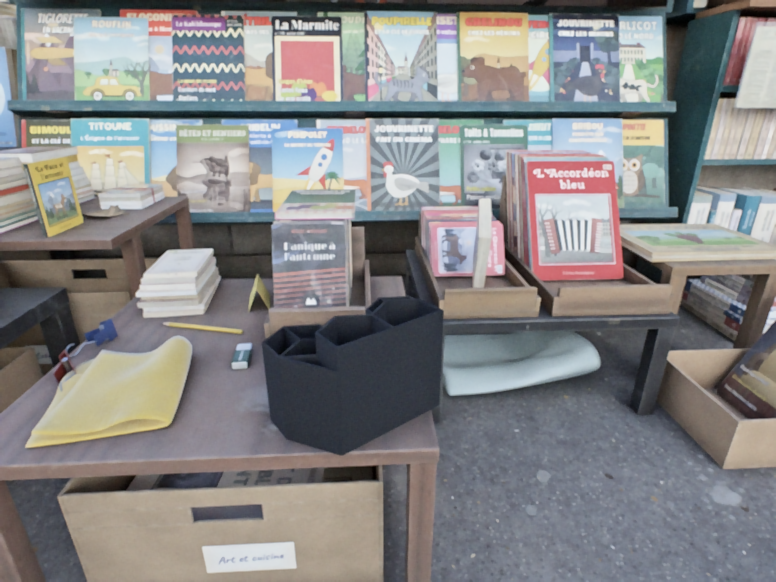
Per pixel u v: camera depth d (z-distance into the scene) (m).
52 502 0.786
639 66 1.427
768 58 1.286
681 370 0.975
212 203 1.350
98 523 0.581
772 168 1.770
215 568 0.623
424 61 1.381
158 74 1.347
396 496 0.800
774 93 1.323
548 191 1.081
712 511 0.773
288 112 1.350
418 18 1.380
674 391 0.992
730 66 1.355
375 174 1.373
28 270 1.236
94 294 1.026
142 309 0.827
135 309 0.827
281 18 1.361
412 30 1.379
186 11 1.351
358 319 0.506
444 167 1.394
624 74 1.424
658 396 1.047
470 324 0.895
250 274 1.796
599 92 1.411
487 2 1.706
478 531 0.736
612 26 1.413
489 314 0.906
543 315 0.923
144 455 0.488
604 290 0.901
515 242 1.178
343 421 0.473
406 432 0.523
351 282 0.894
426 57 1.381
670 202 1.586
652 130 1.430
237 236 1.750
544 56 1.411
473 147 1.393
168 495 0.571
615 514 0.767
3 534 0.514
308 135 1.368
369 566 0.639
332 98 1.369
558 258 1.065
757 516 0.764
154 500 0.572
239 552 0.614
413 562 0.565
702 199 1.507
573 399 1.061
